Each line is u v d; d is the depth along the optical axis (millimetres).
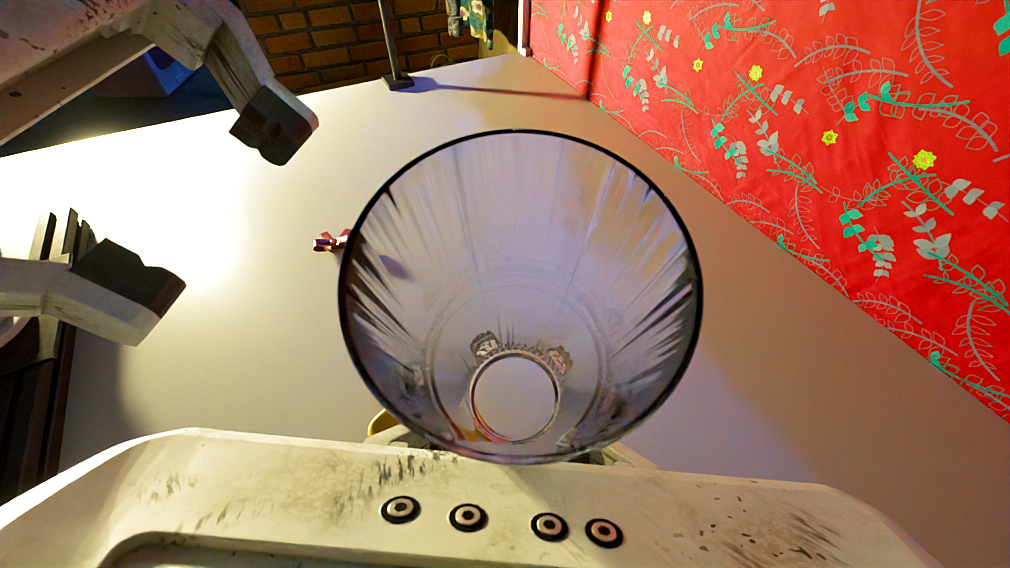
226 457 102
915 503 427
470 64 1059
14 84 98
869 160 517
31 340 463
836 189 563
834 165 554
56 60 105
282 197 704
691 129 738
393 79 967
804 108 561
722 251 655
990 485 440
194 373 494
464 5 1659
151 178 726
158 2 113
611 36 825
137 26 117
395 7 1848
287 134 127
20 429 406
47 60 102
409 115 889
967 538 407
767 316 576
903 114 471
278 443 110
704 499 105
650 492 106
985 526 414
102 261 86
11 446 395
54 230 592
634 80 814
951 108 434
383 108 904
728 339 549
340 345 525
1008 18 378
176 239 633
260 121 125
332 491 95
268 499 90
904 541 97
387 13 863
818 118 551
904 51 451
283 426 457
